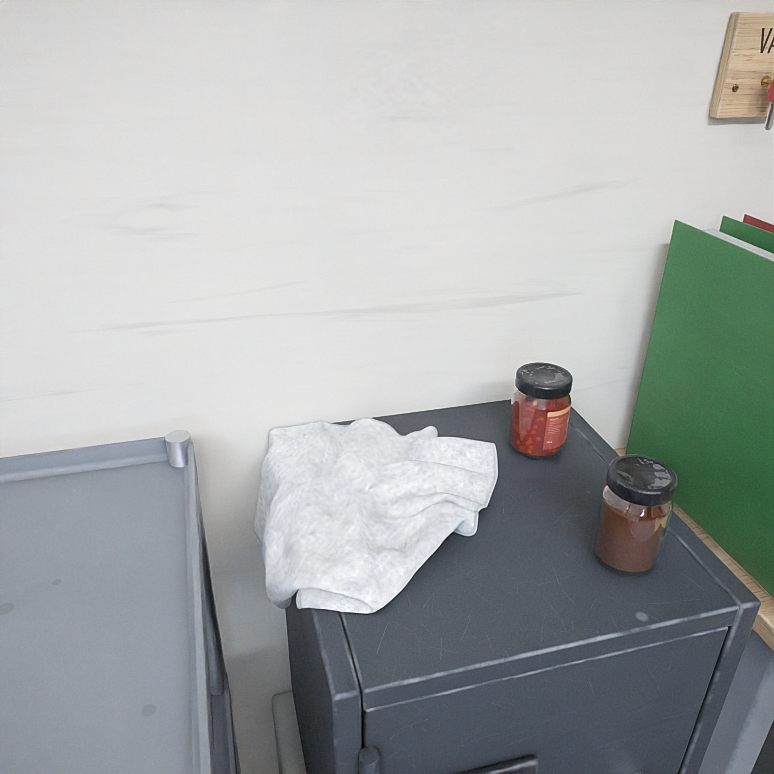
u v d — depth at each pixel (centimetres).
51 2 56.0
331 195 69.2
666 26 70.0
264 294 72.2
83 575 58.1
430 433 75.1
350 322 76.3
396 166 69.5
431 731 54.5
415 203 71.9
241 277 70.8
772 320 66.6
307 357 77.0
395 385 81.7
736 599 58.0
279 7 60.4
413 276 75.7
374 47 63.9
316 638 55.1
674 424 82.4
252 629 94.0
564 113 71.5
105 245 65.9
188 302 70.5
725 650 60.0
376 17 62.7
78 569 58.7
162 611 54.8
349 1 61.6
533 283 80.0
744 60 72.1
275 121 64.6
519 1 65.2
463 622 55.5
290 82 63.4
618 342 87.3
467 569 60.6
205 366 74.3
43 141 60.5
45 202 62.8
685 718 63.7
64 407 72.4
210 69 61.2
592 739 61.2
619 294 83.9
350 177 68.9
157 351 72.1
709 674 61.2
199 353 73.4
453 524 62.5
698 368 77.2
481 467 72.5
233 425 78.6
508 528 65.3
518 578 59.7
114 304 68.7
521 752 59.3
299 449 74.8
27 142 60.2
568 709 58.0
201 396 75.8
